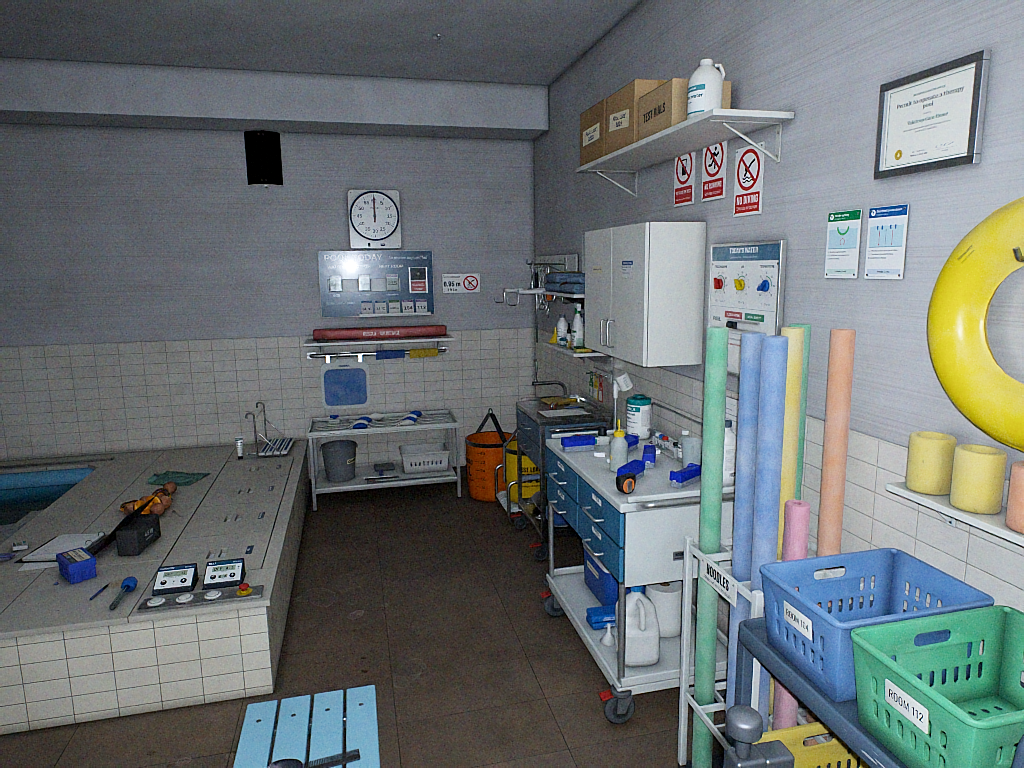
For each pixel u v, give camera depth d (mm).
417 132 4878
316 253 4996
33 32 3586
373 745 1800
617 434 2689
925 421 1766
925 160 1712
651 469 2736
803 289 2214
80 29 3551
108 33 3617
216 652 2677
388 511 4802
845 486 2065
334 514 4757
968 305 1490
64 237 4589
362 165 4975
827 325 2111
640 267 2800
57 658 2537
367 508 4867
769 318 2372
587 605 3062
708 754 2212
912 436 1658
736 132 2253
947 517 1691
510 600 3501
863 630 1377
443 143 5089
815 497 2204
